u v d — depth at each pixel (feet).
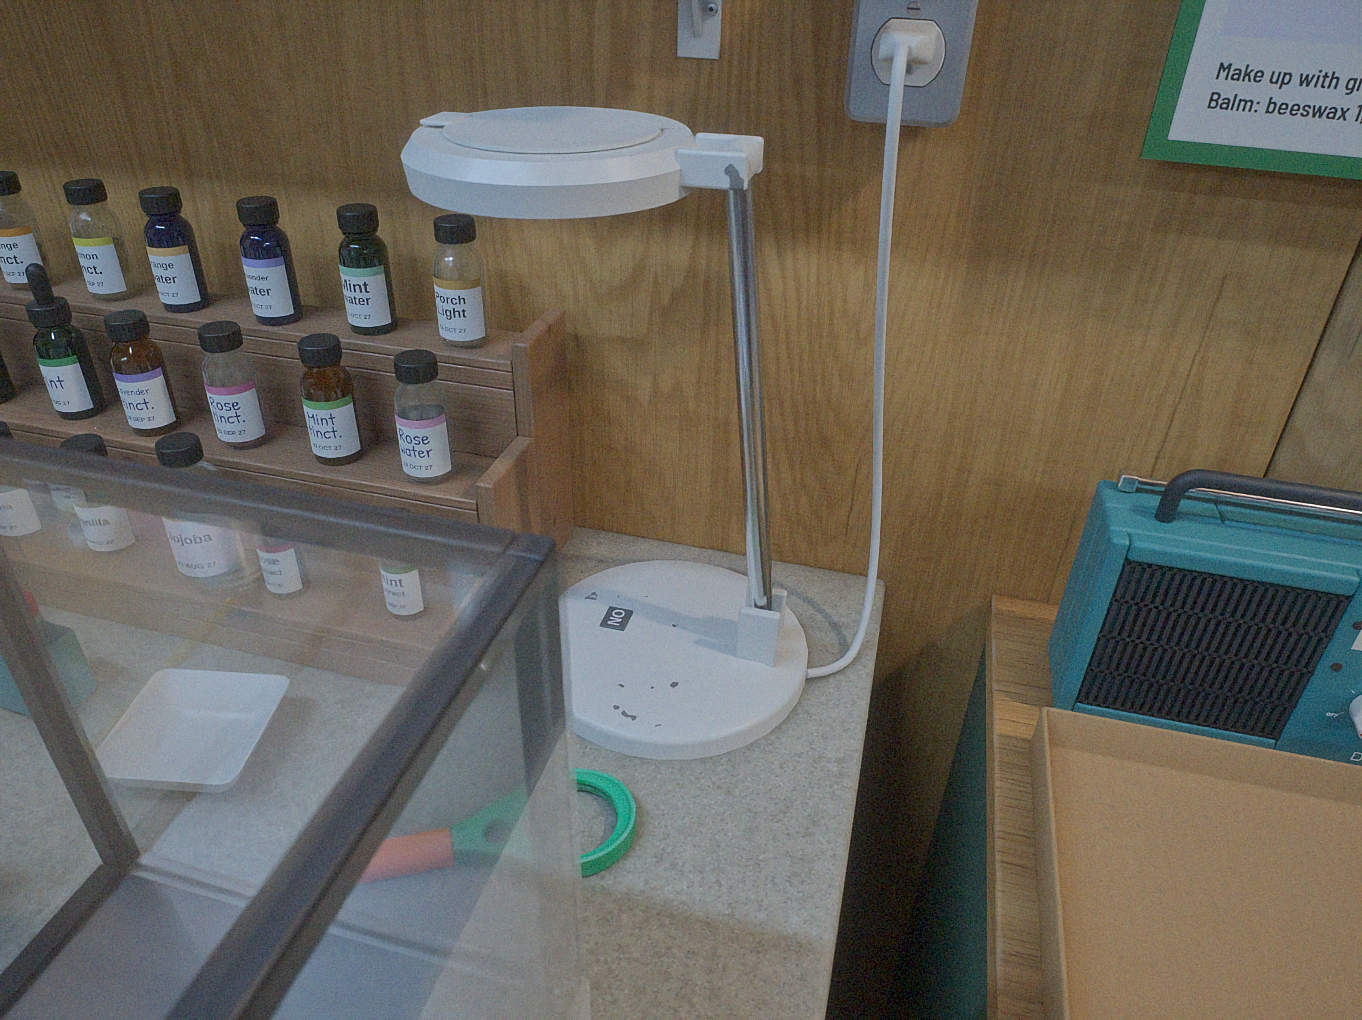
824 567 2.222
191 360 2.074
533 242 1.980
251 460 1.918
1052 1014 1.260
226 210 2.132
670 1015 1.310
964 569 2.127
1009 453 1.953
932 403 1.940
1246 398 1.770
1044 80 1.583
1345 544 1.590
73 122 2.113
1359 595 1.521
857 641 1.932
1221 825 1.581
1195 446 1.843
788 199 1.799
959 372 1.890
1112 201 1.654
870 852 2.699
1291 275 1.640
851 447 2.040
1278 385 1.742
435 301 2.116
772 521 2.192
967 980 1.661
